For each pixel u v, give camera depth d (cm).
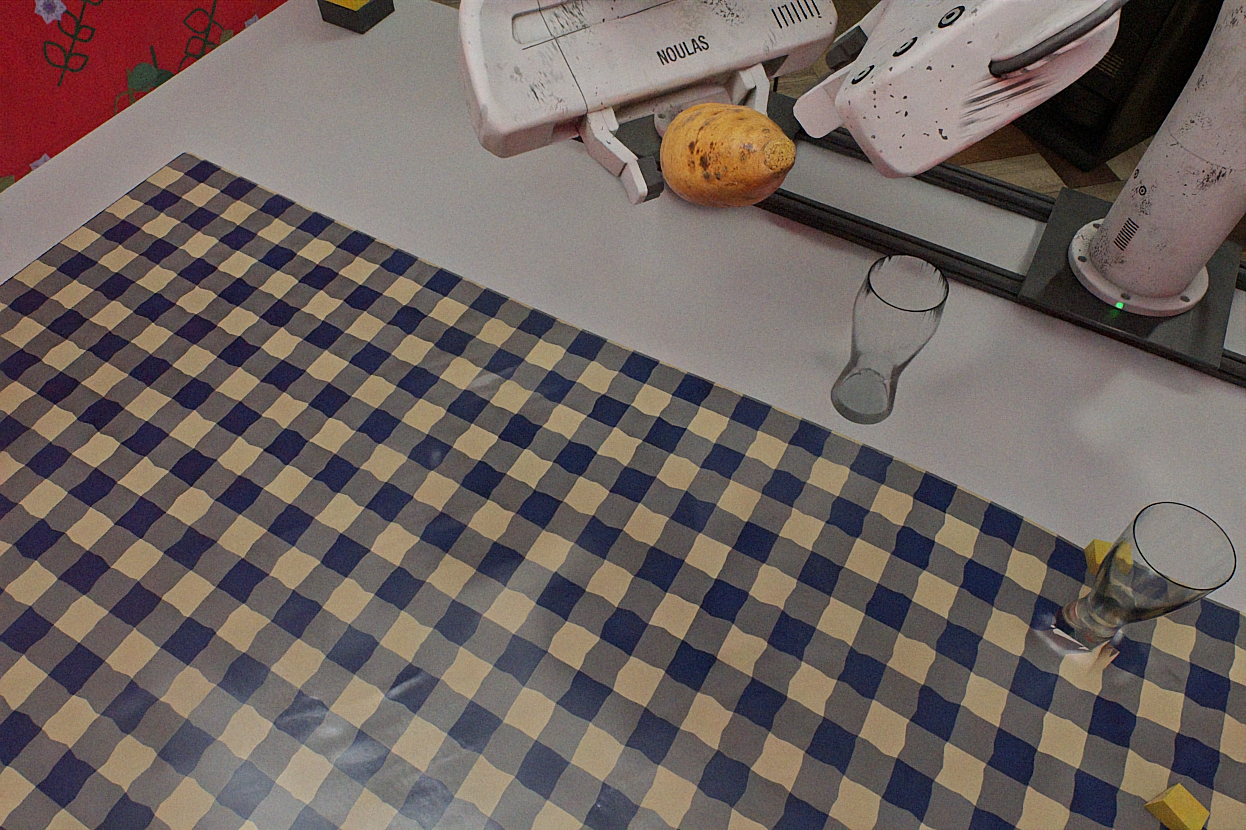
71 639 62.4
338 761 57.6
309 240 86.9
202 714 59.3
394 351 78.5
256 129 97.6
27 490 69.6
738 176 36.9
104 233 87.3
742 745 58.4
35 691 60.1
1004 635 63.0
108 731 58.6
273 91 101.8
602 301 82.4
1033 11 23.0
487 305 81.9
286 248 86.2
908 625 63.5
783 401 75.6
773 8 43.8
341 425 73.6
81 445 72.2
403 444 72.5
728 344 79.4
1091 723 59.3
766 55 43.6
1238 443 73.3
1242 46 61.2
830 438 73.2
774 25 43.7
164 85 102.4
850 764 57.7
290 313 81.1
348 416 74.2
